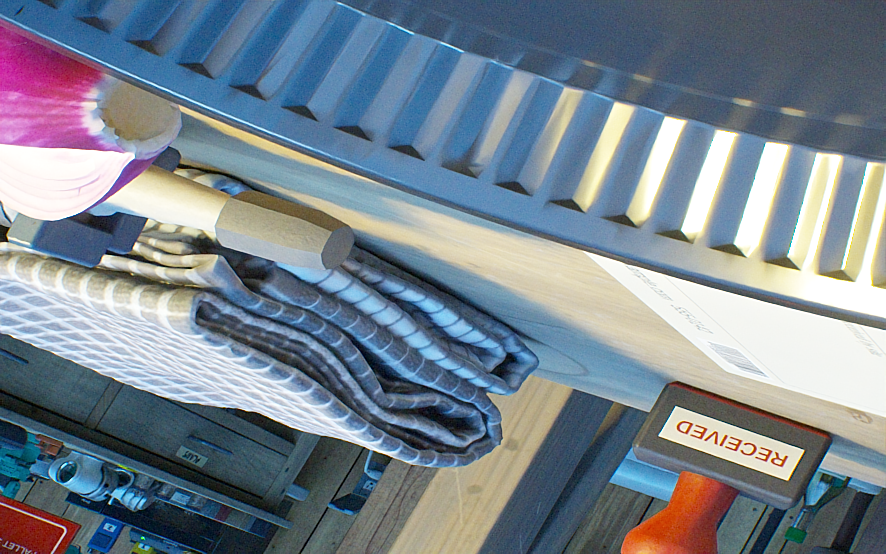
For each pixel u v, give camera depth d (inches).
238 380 28.00
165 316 25.53
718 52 13.59
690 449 29.08
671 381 29.78
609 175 15.93
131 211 22.89
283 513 229.74
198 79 16.13
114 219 23.71
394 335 28.17
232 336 26.05
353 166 16.40
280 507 228.37
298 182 24.70
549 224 16.16
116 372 31.30
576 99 15.90
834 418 27.71
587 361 30.87
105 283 26.15
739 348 23.70
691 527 28.96
